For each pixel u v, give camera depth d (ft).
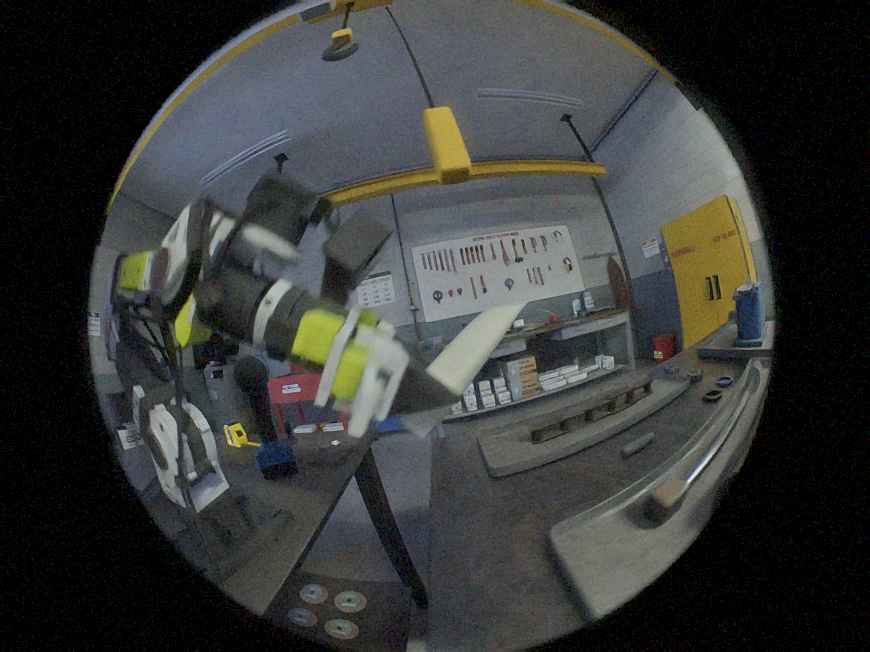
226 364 7.979
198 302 0.391
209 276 0.387
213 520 0.393
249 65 2.411
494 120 7.426
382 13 2.315
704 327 4.364
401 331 9.524
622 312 7.189
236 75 2.476
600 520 0.591
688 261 4.699
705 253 3.862
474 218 9.749
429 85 5.462
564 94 5.634
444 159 1.125
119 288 0.367
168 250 0.384
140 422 0.328
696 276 4.469
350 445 1.577
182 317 0.422
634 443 0.922
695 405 0.930
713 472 0.342
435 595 0.462
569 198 9.797
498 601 0.384
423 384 0.484
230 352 8.240
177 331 0.416
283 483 1.037
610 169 8.266
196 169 5.049
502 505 0.933
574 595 0.279
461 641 0.208
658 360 6.937
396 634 0.785
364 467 1.682
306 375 7.403
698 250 4.140
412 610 1.515
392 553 1.625
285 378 7.401
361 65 4.158
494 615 0.319
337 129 6.591
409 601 1.340
